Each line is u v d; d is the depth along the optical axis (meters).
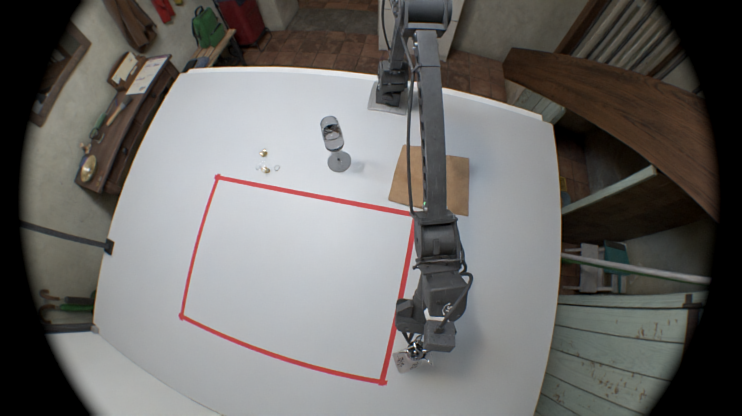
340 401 0.594
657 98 0.477
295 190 0.781
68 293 0.808
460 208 0.755
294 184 0.787
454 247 0.398
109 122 0.931
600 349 0.588
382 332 0.658
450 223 0.413
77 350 0.424
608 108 0.745
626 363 0.452
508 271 0.701
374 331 0.659
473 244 0.728
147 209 0.764
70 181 0.829
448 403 0.586
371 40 2.106
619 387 0.434
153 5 1.013
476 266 0.708
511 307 0.668
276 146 0.828
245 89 0.912
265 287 0.693
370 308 0.678
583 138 1.797
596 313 0.673
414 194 0.761
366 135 0.836
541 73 1.327
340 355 0.637
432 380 0.611
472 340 0.644
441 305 0.350
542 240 0.727
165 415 0.430
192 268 0.704
